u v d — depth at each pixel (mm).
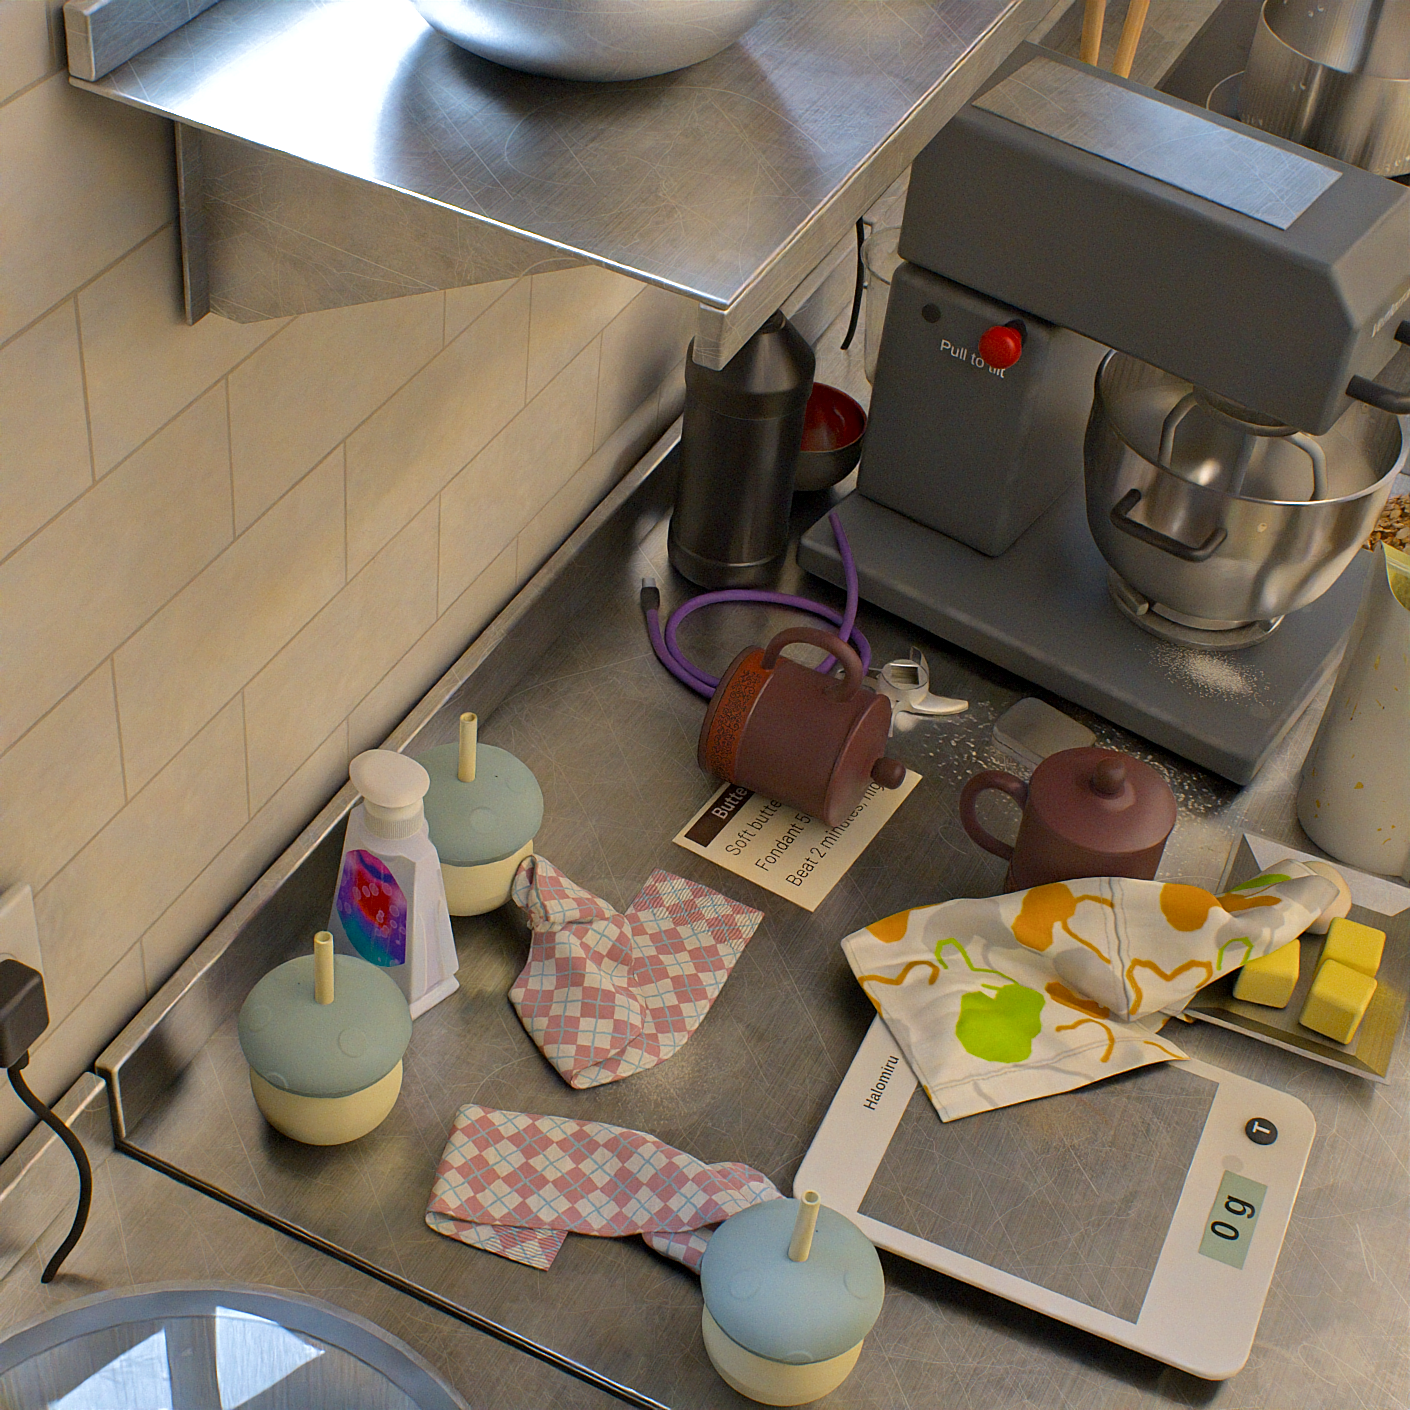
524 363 1414
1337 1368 1223
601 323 1503
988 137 1452
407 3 961
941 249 1517
